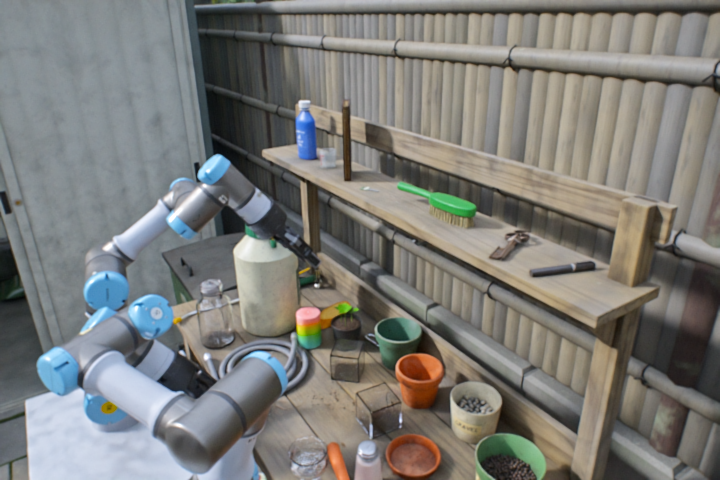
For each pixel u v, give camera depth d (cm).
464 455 114.7
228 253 215.4
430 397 126.5
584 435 100.6
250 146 285.5
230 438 65.4
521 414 117.7
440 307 171.5
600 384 94.7
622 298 82.2
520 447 107.3
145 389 67.7
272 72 241.0
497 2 122.7
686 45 92.5
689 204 98.7
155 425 64.9
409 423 123.9
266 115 254.7
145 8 232.0
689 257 99.3
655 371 111.2
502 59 125.4
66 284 251.4
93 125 235.6
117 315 77.7
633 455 116.3
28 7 209.9
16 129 220.7
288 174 249.8
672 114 97.1
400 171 174.0
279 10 217.1
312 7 193.7
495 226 110.0
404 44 155.3
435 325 169.1
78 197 242.2
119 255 106.4
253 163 288.6
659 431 113.3
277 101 242.9
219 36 283.2
